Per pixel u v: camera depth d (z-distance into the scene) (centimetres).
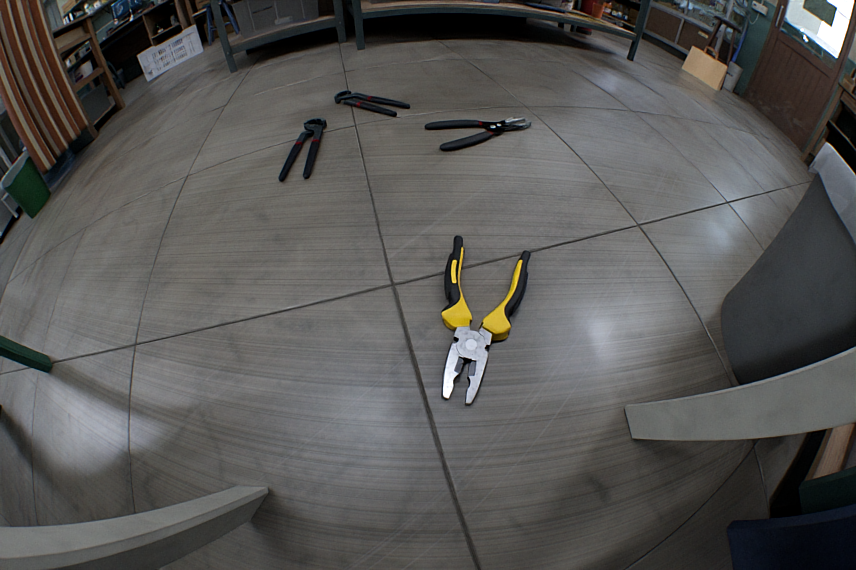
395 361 30.0
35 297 31.8
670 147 58.5
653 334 30.7
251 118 63.7
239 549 17.3
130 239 40.9
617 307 33.1
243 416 25.8
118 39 140.8
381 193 44.3
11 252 43.1
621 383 27.6
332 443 25.0
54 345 26.3
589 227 40.6
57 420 19.0
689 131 67.7
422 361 30.0
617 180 47.7
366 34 114.1
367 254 37.8
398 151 50.7
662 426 19.2
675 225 41.7
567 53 102.7
